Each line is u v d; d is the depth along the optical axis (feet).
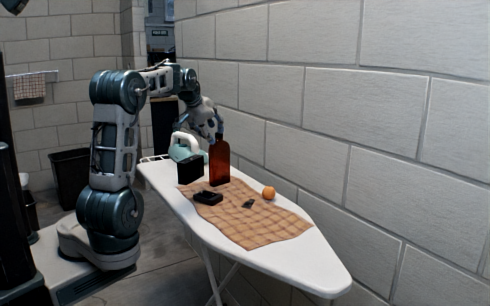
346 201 3.465
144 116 10.598
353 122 3.228
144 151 10.897
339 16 3.172
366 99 3.057
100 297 6.206
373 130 3.044
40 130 10.555
